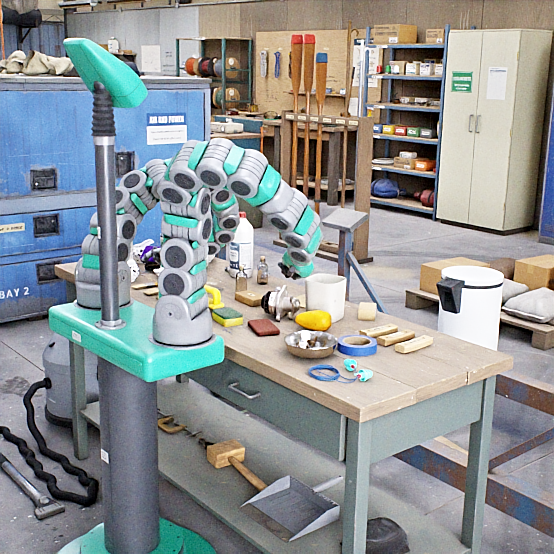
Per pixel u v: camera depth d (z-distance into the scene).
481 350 2.326
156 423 2.444
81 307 2.497
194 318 2.178
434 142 8.488
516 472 3.327
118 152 5.194
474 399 2.277
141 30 13.531
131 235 2.543
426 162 8.941
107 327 2.298
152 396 2.397
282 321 2.552
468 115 8.017
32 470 3.274
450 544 2.433
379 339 2.348
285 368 2.158
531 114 7.807
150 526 2.483
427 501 3.093
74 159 5.019
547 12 7.774
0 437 3.553
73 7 14.321
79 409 3.311
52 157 4.927
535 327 4.790
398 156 9.511
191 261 2.126
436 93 8.942
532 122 7.844
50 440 3.532
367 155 6.538
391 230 8.136
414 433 2.136
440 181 8.408
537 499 2.598
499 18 8.191
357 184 6.556
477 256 7.090
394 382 2.077
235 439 3.082
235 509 2.601
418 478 3.264
